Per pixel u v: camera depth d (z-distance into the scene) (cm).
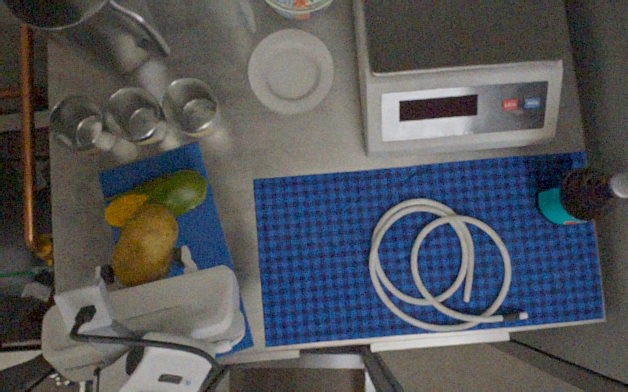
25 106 88.2
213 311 55.9
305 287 78.7
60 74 81.6
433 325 77.6
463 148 78.2
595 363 91.0
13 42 119.6
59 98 81.2
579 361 97.0
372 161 80.5
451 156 80.6
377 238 77.9
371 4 71.8
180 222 79.4
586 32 85.0
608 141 81.9
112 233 79.2
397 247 79.2
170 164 80.1
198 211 79.5
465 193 80.0
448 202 79.8
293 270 78.9
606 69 80.4
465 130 75.7
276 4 75.5
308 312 78.4
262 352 78.2
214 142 80.7
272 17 82.4
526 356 123.6
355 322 78.3
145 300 57.9
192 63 81.7
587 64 85.8
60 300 44.0
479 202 79.8
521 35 71.4
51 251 91.0
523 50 71.3
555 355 107.6
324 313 78.4
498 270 79.0
